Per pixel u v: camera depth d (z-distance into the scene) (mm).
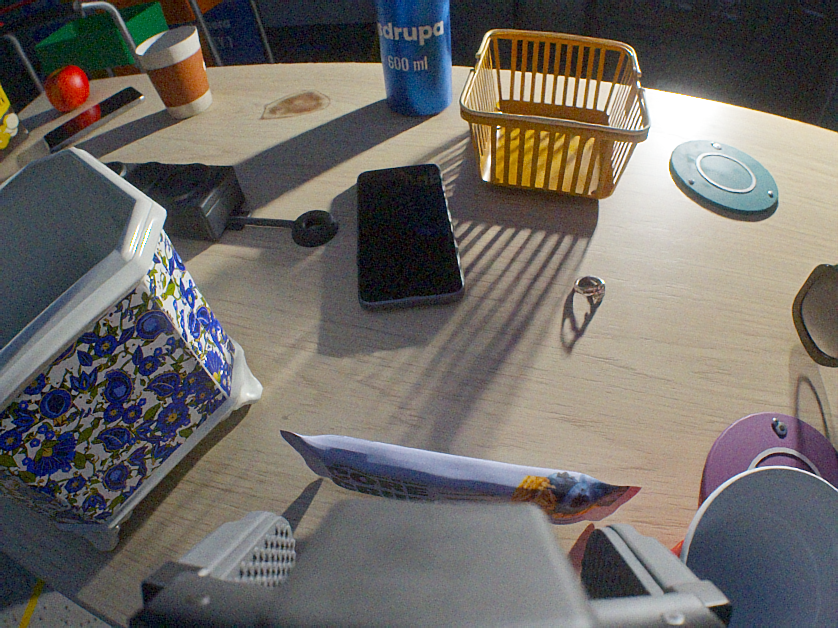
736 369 278
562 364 293
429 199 382
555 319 314
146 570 229
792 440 239
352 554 50
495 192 396
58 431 175
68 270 284
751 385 269
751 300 309
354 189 412
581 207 379
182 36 506
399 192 391
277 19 2430
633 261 340
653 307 313
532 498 196
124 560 232
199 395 241
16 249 246
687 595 71
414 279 330
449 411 280
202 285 358
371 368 302
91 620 976
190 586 73
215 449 274
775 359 278
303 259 365
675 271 331
